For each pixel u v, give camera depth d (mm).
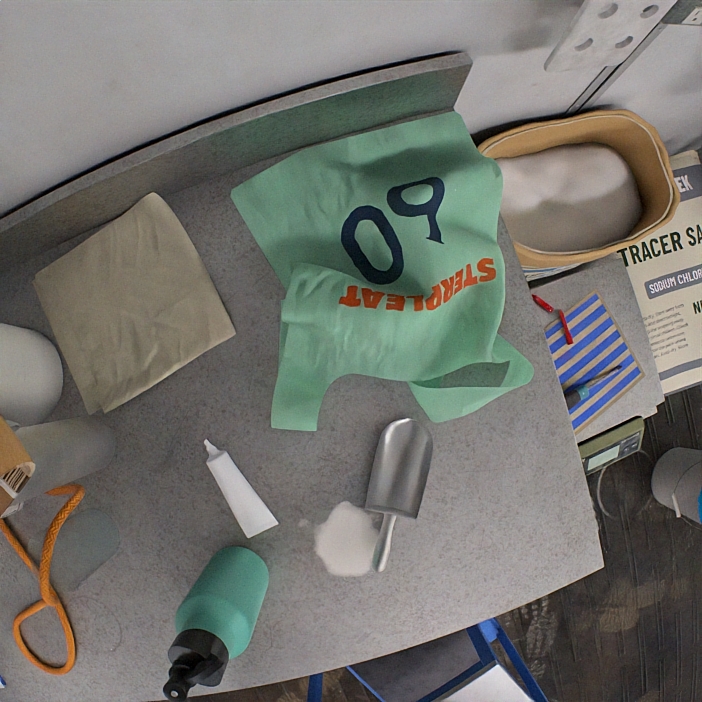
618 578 1303
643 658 1288
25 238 429
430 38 378
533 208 713
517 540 467
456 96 460
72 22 225
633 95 609
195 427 473
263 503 465
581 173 710
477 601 465
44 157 352
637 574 1303
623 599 1300
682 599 1296
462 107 545
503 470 470
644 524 1310
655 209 662
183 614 340
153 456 473
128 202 457
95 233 482
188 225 481
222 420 474
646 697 1279
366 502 450
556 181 726
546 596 1304
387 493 466
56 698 460
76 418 437
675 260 865
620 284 816
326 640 464
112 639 464
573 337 810
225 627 330
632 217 708
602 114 615
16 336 405
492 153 670
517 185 724
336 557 467
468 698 603
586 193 706
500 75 479
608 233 704
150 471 472
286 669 462
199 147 408
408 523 469
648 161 647
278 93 405
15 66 235
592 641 1295
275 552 468
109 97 318
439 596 465
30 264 481
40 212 395
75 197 400
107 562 468
